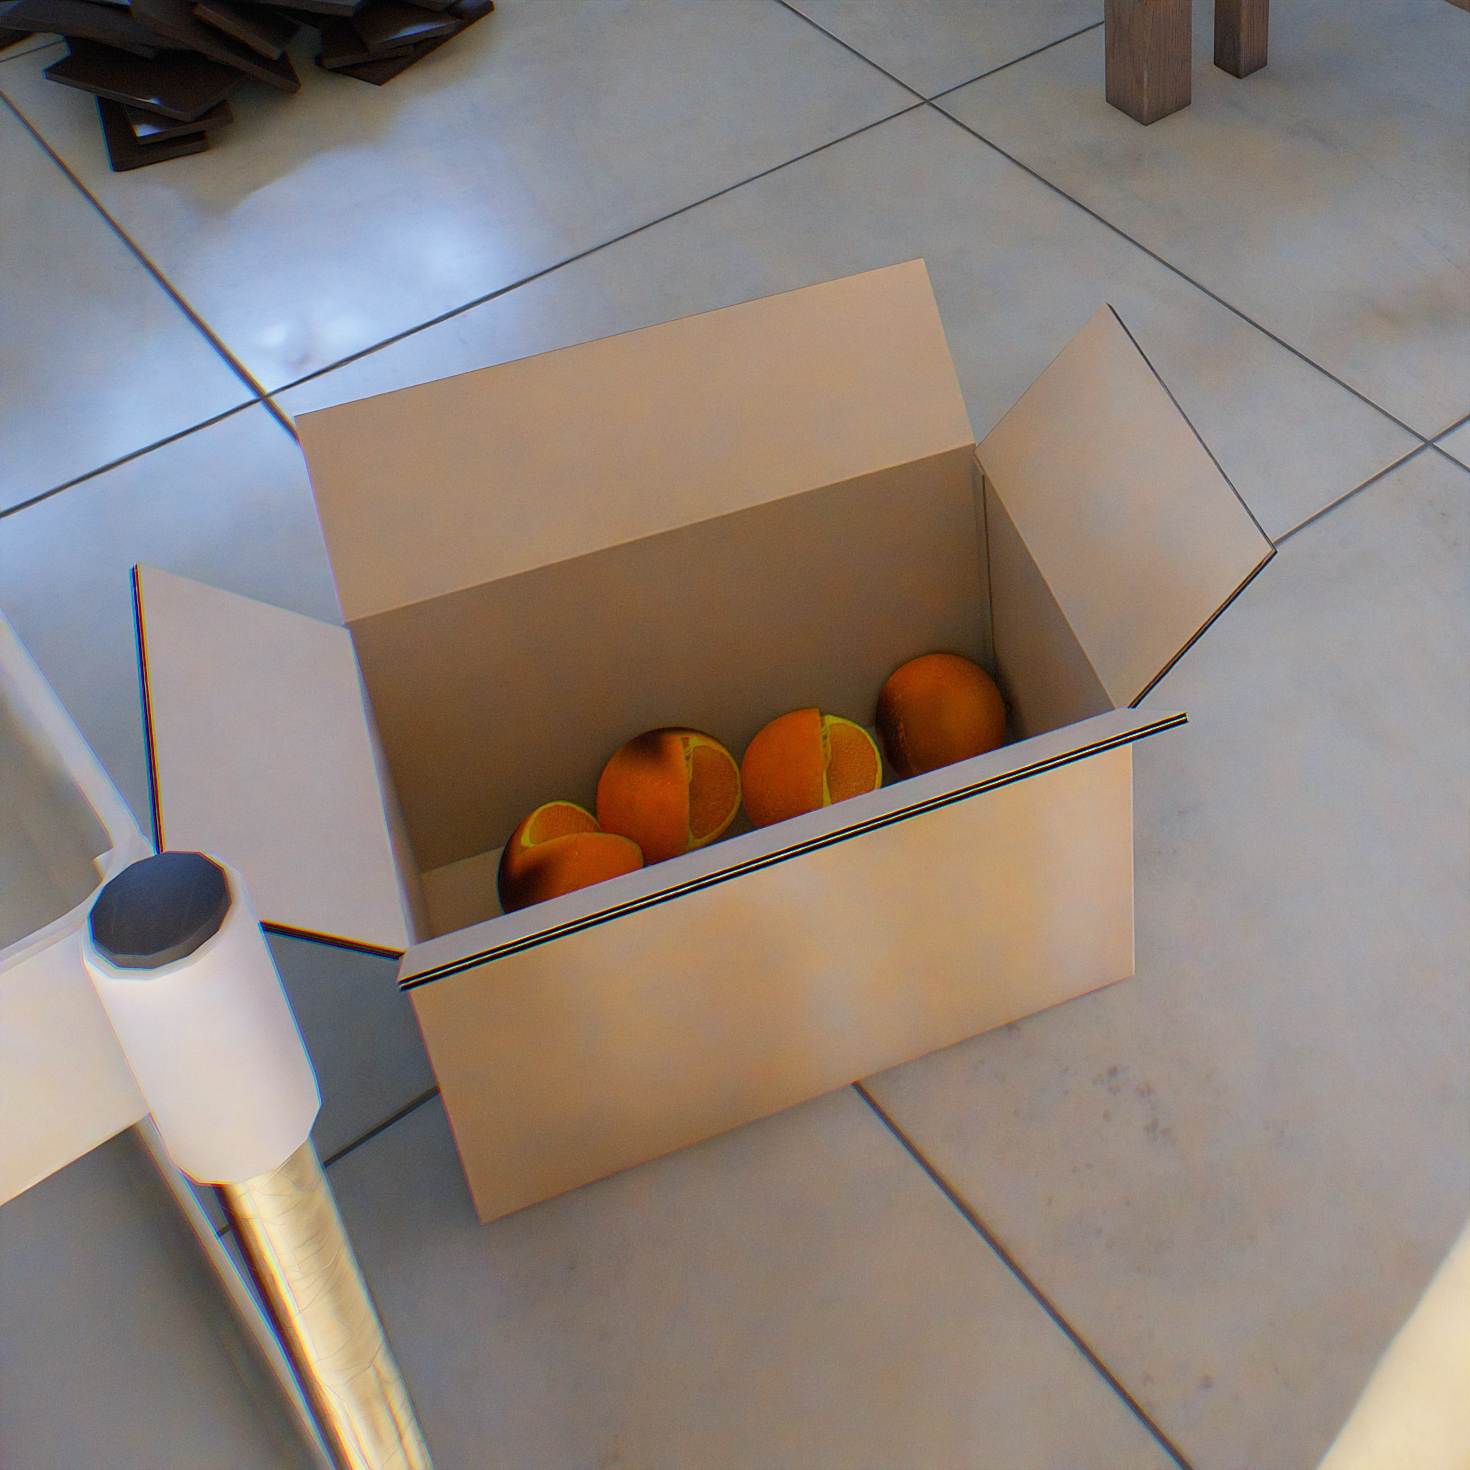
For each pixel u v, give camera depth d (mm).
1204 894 1287
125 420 1613
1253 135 1929
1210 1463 1030
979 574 1342
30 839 393
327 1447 404
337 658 1141
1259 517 1542
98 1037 338
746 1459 1030
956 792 989
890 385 1275
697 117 1943
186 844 963
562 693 1254
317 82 1983
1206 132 1932
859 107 1959
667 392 1237
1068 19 2085
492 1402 1049
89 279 1747
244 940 327
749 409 1249
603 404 1226
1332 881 1295
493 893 1270
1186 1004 1228
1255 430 1616
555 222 1815
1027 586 1242
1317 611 1470
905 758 1304
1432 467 1586
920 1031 1187
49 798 395
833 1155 1153
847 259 1778
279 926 966
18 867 388
